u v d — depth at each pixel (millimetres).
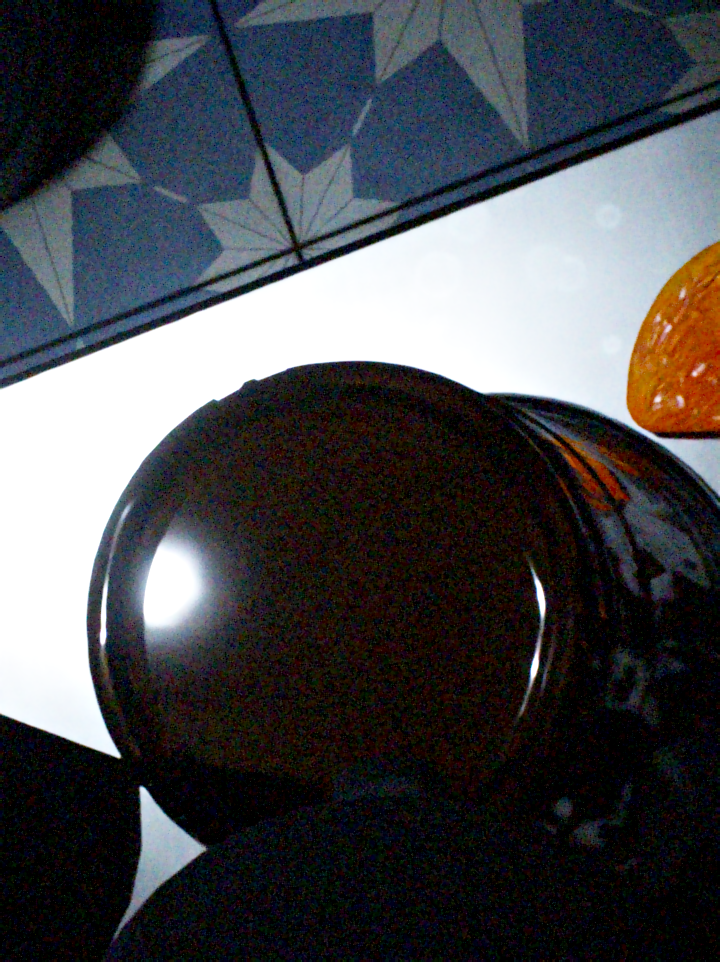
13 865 214
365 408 251
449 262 372
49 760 227
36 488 388
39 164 1316
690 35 1227
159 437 382
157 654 254
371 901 143
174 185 1302
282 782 247
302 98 1286
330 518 250
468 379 369
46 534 386
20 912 217
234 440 255
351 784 172
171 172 1303
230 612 252
